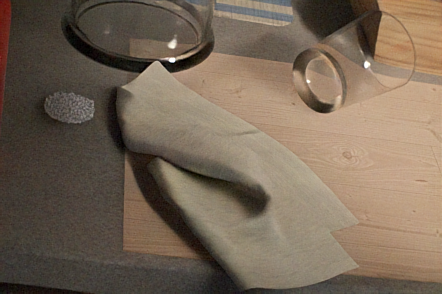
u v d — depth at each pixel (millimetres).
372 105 1110
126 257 843
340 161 1012
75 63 1068
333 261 884
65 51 1083
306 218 922
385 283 877
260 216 882
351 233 923
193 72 1095
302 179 973
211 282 854
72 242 845
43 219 861
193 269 848
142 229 874
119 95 1011
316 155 1012
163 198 913
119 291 854
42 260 831
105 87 1042
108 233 863
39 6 1152
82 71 1058
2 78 871
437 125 1103
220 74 1102
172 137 957
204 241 860
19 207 867
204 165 924
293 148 1015
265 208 888
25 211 865
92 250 842
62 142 953
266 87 1098
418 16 1238
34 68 1046
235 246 867
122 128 972
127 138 959
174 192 899
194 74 1092
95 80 1049
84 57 1081
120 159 949
